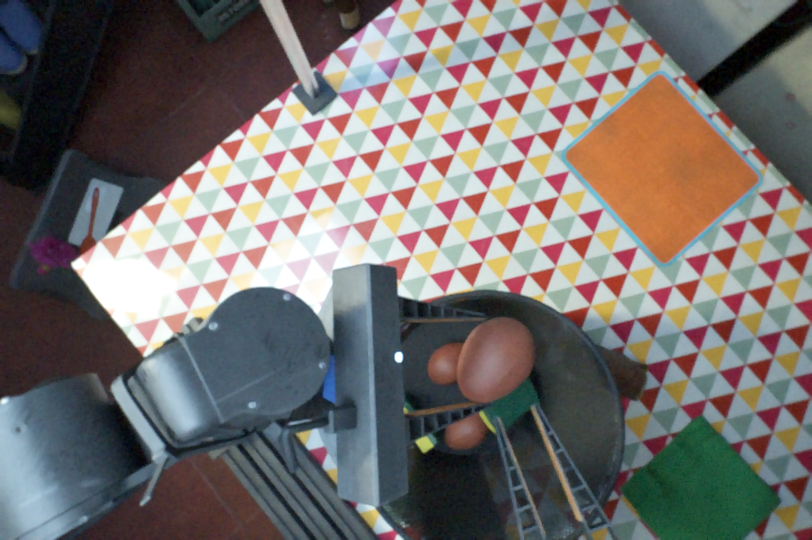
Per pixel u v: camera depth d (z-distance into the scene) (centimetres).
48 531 17.9
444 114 83.5
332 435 29.2
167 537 160.4
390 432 24.2
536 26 84.8
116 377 165.4
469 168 82.6
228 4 167.4
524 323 63.0
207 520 160.8
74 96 151.6
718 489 76.5
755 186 81.7
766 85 126.8
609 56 84.2
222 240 81.7
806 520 76.9
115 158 172.6
